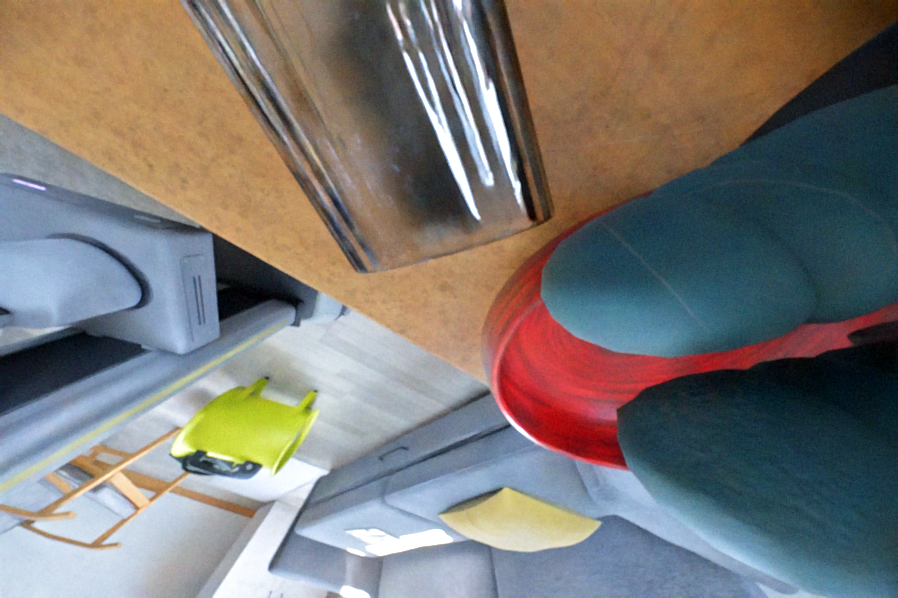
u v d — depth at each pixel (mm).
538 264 73
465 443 975
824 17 71
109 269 324
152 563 1949
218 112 98
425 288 131
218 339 508
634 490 575
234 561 1879
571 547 956
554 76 83
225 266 686
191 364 451
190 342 441
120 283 334
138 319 401
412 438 1258
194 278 388
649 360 126
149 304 380
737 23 73
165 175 113
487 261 120
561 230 109
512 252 116
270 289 712
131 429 1793
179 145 106
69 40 90
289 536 1399
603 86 83
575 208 103
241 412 1082
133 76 94
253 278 698
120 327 415
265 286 709
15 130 770
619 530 893
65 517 1207
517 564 1039
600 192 99
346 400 1348
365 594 1393
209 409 1052
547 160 95
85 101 100
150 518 2106
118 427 371
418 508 1018
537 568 984
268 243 126
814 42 73
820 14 70
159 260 336
